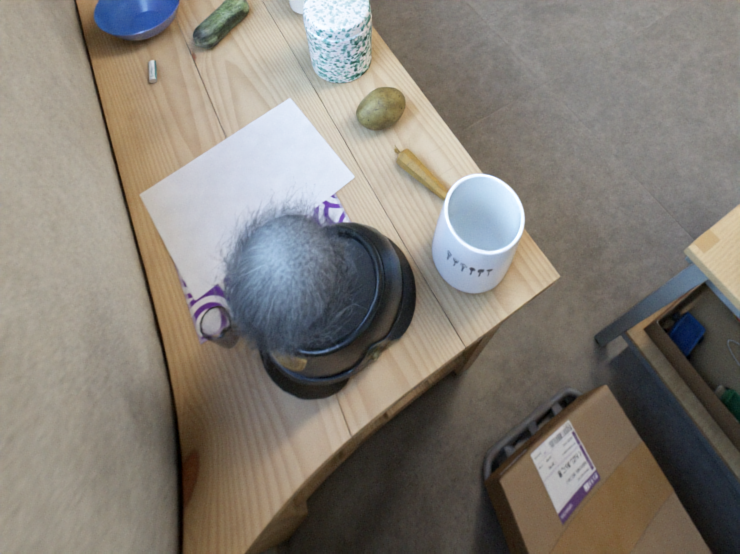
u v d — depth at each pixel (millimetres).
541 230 1635
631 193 1720
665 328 1259
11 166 507
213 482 641
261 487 636
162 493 604
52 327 466
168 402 683
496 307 761
